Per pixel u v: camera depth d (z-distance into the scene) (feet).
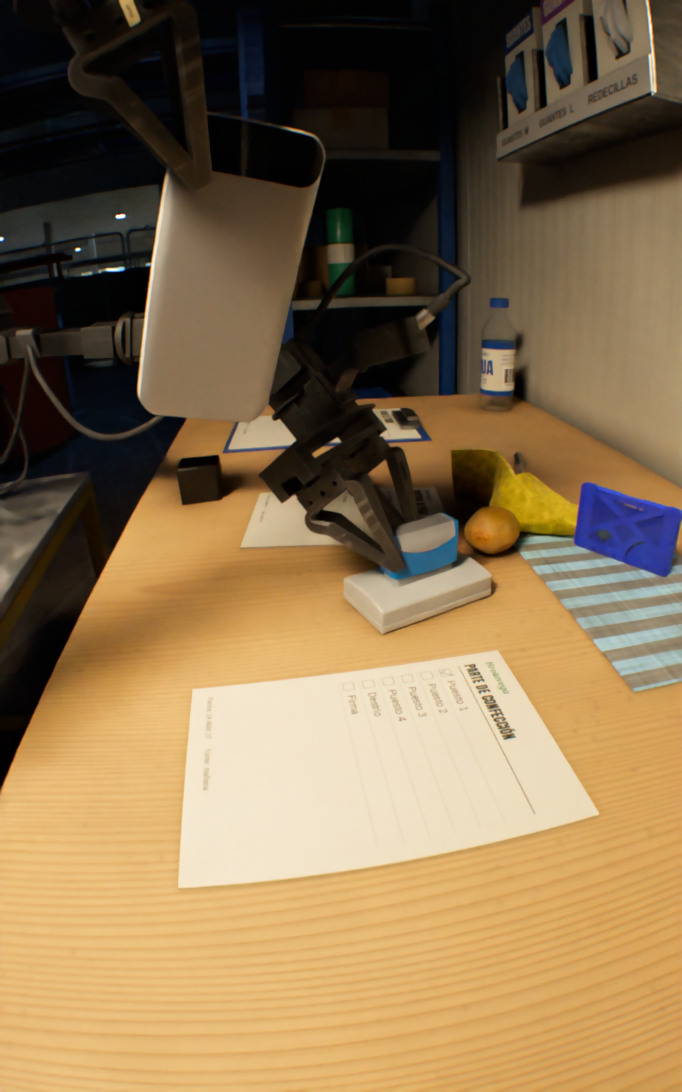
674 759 0.920
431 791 0.917
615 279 2.458
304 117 4.206
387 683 1.186
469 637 1.326
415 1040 0.545
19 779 0.945
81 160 18.351
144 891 0.751
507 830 0.829
